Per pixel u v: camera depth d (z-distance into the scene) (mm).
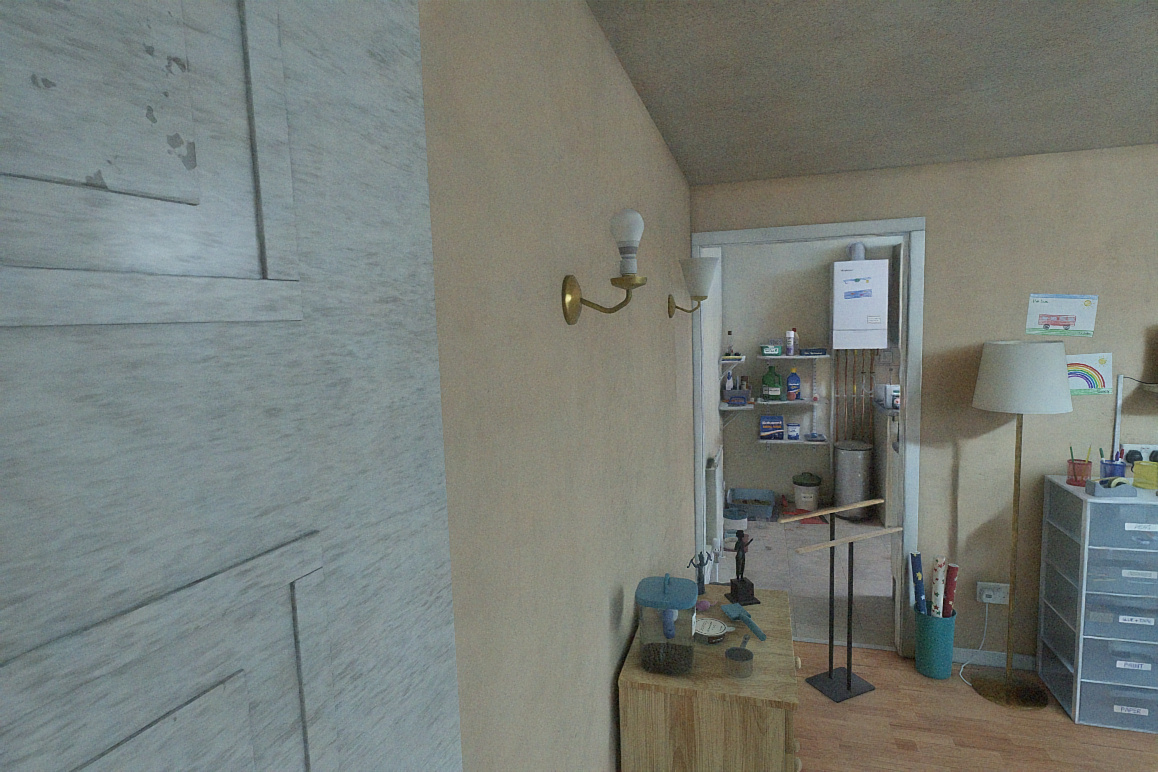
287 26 283
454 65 707
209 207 248
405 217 361
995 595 2859
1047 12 1356
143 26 222
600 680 1338
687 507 2920
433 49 661
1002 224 2717
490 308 799
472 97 751
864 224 2853
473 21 754
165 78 230
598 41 1336
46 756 198
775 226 2976
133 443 222
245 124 263
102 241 212
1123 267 2614
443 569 400
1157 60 1651
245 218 263
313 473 299
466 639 732
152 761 227
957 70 1673
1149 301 2602
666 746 1414
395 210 353
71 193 203
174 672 237
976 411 2826
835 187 2885
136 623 221
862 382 5222
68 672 201
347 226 318
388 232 348
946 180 2757
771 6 1287
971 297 2781
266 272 271
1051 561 2729
